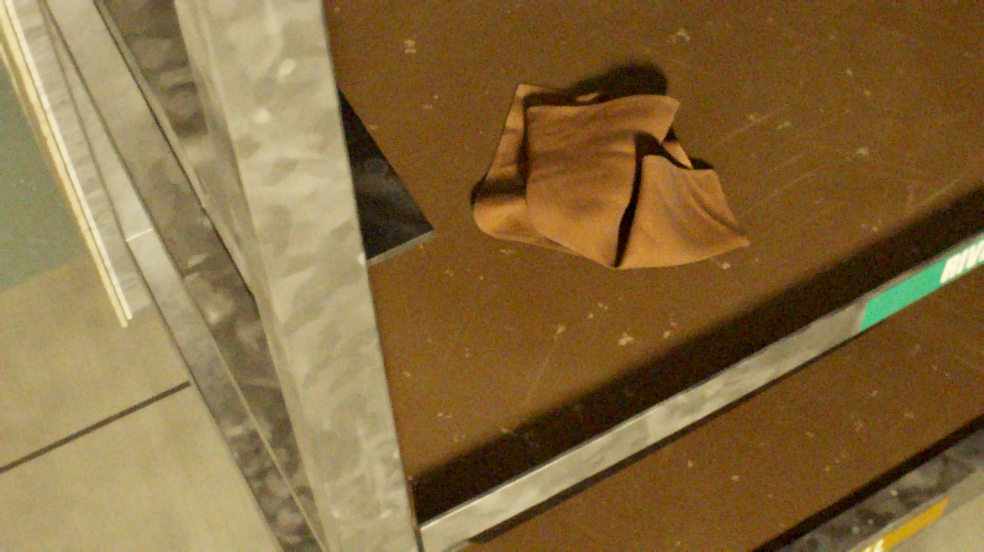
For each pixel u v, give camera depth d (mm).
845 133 841
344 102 551
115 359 1452
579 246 780
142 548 1329
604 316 775
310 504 736
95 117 1132
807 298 776
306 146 443
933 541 1301
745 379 744
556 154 816
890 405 1142
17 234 1550
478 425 740
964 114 847
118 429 1405
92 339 1467
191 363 1177
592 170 800
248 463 1122
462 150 844
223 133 431
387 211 520
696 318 771
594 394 747
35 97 1197
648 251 773
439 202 823
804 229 802
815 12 899
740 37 888
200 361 1178
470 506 692
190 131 551
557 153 816
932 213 805
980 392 1145
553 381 753
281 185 450
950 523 1310
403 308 782
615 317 774
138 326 1474
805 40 885
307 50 414
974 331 1178
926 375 1156
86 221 1337
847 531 1068
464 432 738
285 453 753
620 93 865
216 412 1150
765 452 1124
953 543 1298
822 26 892
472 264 797
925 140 836
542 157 814
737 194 818
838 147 835
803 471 1112
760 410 1146
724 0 907
